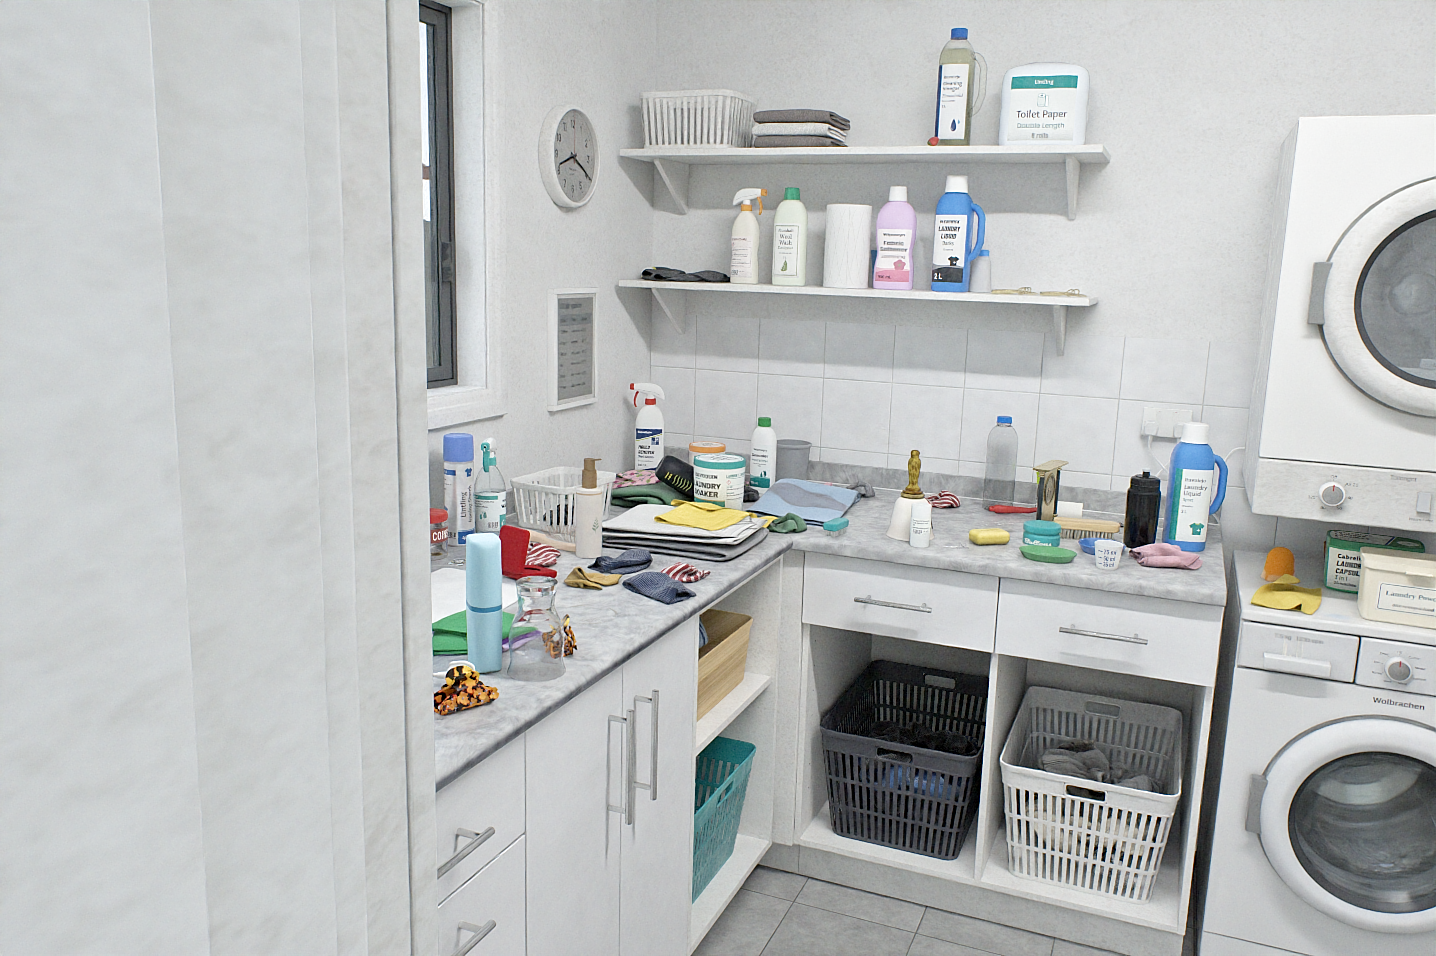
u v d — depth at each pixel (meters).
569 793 1.721
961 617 2.465
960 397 3.020
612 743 1.843
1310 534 2.745
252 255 0.206
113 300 0.167
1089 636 2.325
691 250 3.253
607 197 3.018
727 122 2.912
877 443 3.130
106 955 0.177
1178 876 2.617
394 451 0.418
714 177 3.189
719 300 3.245
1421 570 2.169
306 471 0.224
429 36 2.460
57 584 0.163
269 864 0.225
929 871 2.616
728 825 2.539
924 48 2.909
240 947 0.220
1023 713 2.877
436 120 2.449
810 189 3.087
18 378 0.154
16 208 0.152
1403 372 2.125
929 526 2.495
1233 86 2.652
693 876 2.376
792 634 2.634
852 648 3.027
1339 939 2.311
